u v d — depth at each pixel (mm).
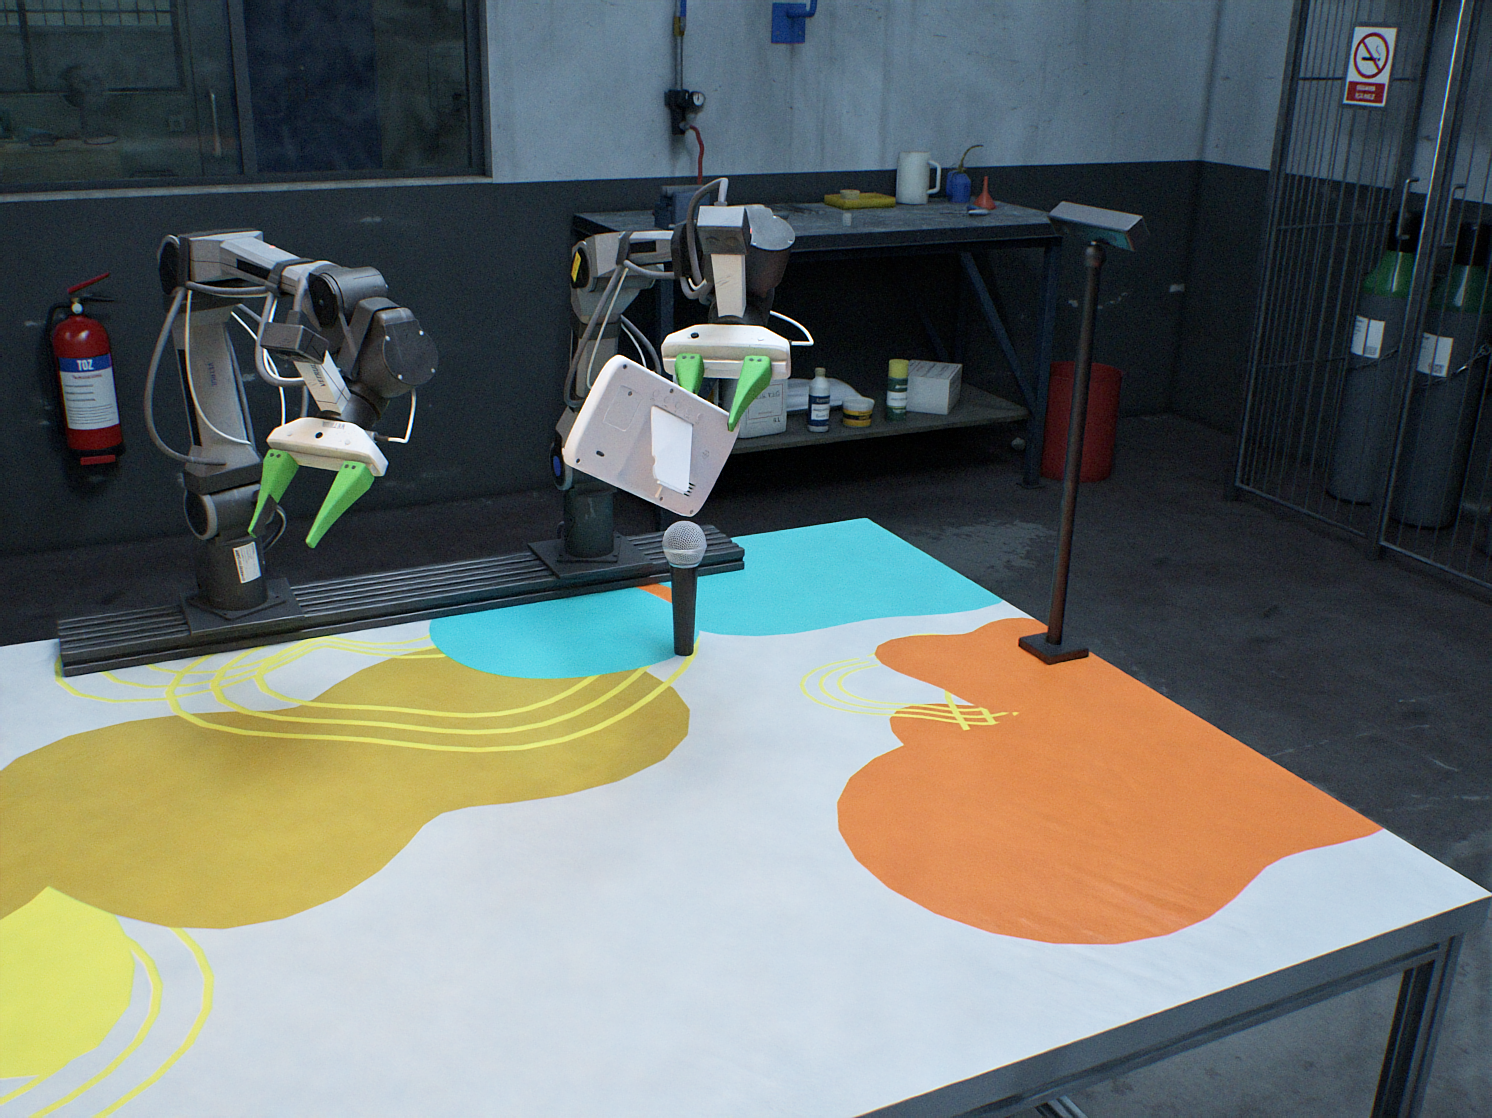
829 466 5164
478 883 1258
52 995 1104
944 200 5049
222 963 1146
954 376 4929
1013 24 5038
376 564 4200
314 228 4271
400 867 1278
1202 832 1356
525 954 1166
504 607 1827
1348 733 3323
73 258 4020
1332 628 3889
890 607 1849
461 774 1434
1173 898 1255
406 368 1342
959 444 5452
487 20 4282
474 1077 1031
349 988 1121
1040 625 1804
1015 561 4316
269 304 1431
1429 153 4665
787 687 1629
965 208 4861
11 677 1615
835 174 4940
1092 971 1158
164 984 1120
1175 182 5570
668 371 1355
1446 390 4066
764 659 1697
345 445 1338
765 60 4695
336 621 1739
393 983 1128
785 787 1422
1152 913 1233
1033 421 4902
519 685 1621
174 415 4278
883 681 1648
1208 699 3475
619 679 1640
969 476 5085
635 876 1273
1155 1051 1146
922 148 5049
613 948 1175
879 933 1201
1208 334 5682
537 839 1326
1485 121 4467
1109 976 1152
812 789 1419
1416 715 3414
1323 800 1415
